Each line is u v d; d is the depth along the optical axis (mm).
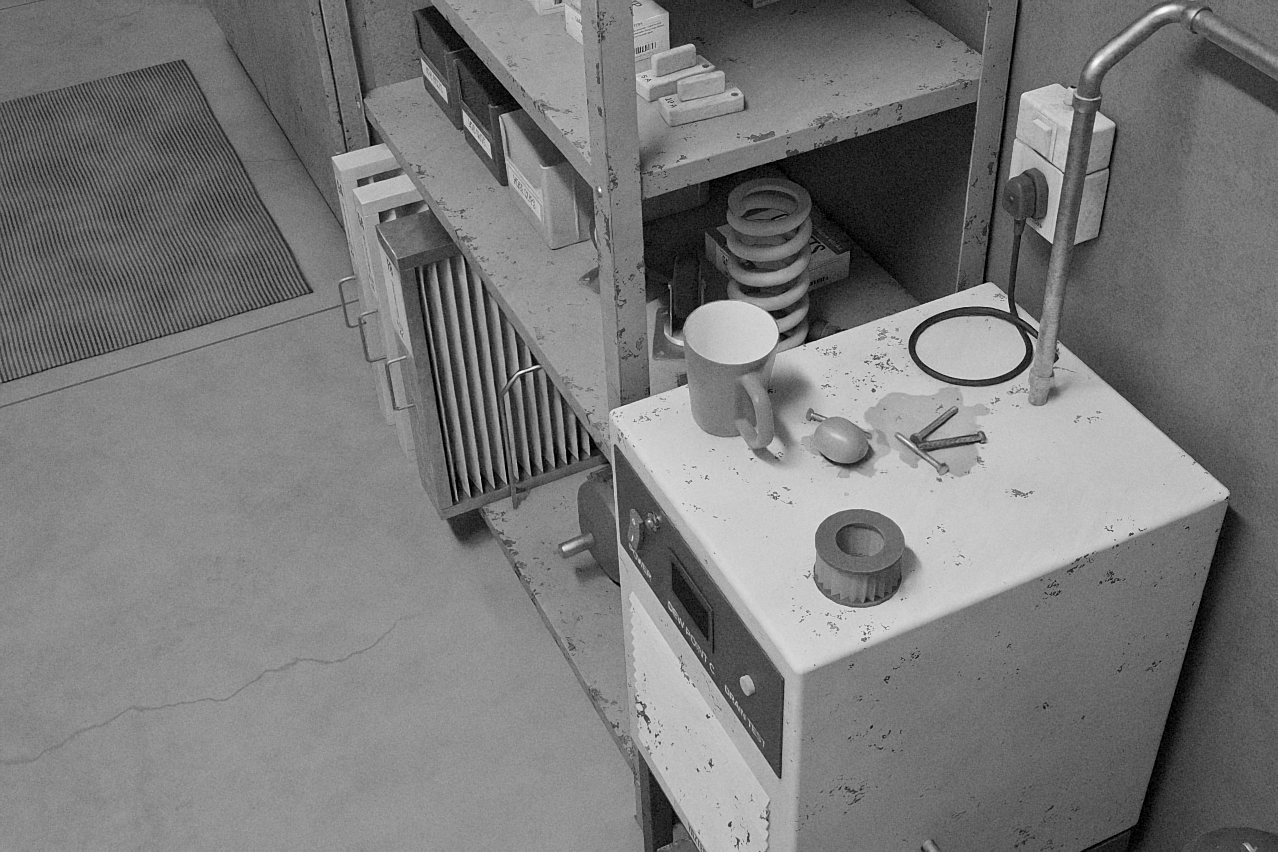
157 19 4069
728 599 1402
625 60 1385
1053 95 1517
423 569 2543
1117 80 1461
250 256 3226
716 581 1417
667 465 1494
